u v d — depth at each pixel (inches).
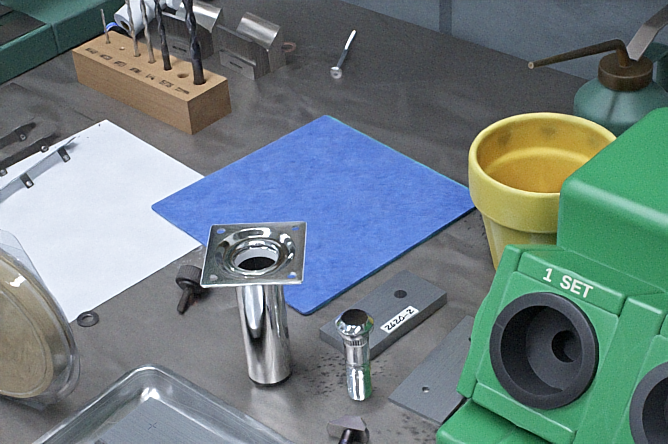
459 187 36.36
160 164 38.75
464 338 30.85
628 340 23.53
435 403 29.01
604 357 23.84
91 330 32.26
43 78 44.10
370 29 45.63
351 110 40.81
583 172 26.21
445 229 34.93
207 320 32.28
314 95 41.81
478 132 39.14
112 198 37.32
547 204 29.62
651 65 34.12
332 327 31.15
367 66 43.27
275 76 43.10
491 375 25.35
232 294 33.12
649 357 23.29
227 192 36.90
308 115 40.72
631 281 25.29
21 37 43.91
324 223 35.30
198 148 39.45
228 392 29.96
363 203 36.00
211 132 40.22
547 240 30.68
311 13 47.07
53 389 29.53
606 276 24.94
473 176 30.89
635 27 39.68
